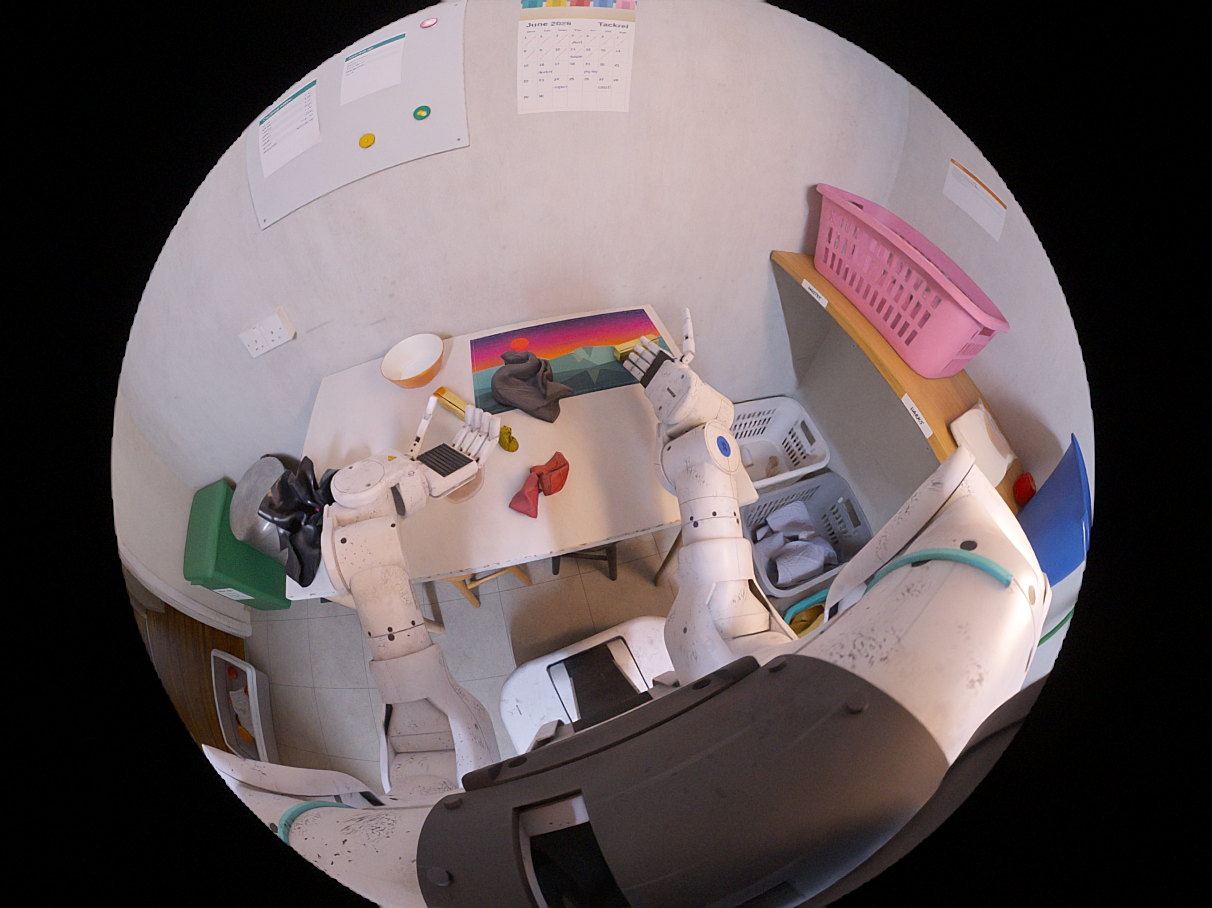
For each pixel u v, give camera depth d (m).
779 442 1.560
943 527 0.103
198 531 0.694
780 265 0.801
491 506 0.584
